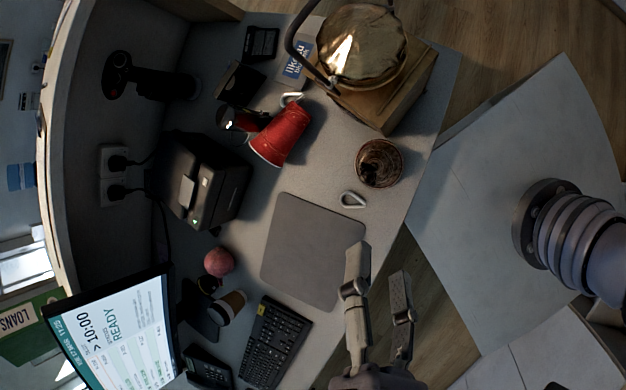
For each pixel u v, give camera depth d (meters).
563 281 0.242
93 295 0.264
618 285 0.123
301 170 0.454
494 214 0.423
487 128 0.407
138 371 0.379
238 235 0.526
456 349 1.098
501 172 0.408
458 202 0.447
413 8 0.952
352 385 0.084
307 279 0.479
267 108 0.460
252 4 1.221
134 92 0.451
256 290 0.534
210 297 0.591
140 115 0.497
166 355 0.482
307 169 0.450
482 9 0.832
